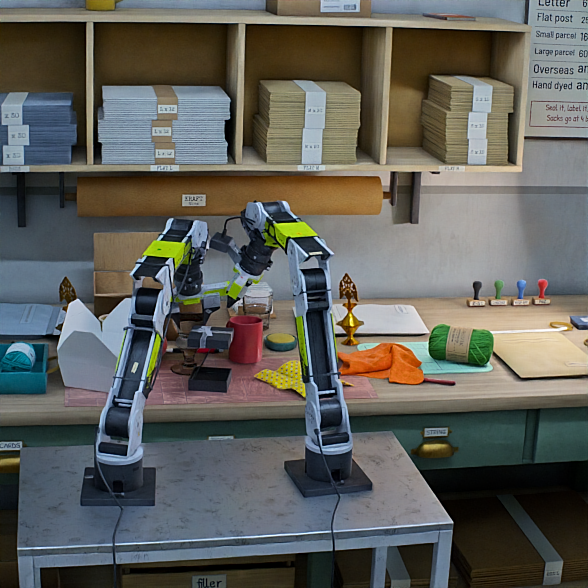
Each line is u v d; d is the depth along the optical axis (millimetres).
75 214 3223
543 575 3100
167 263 2406
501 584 3083
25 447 2575
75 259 3258
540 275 3508
